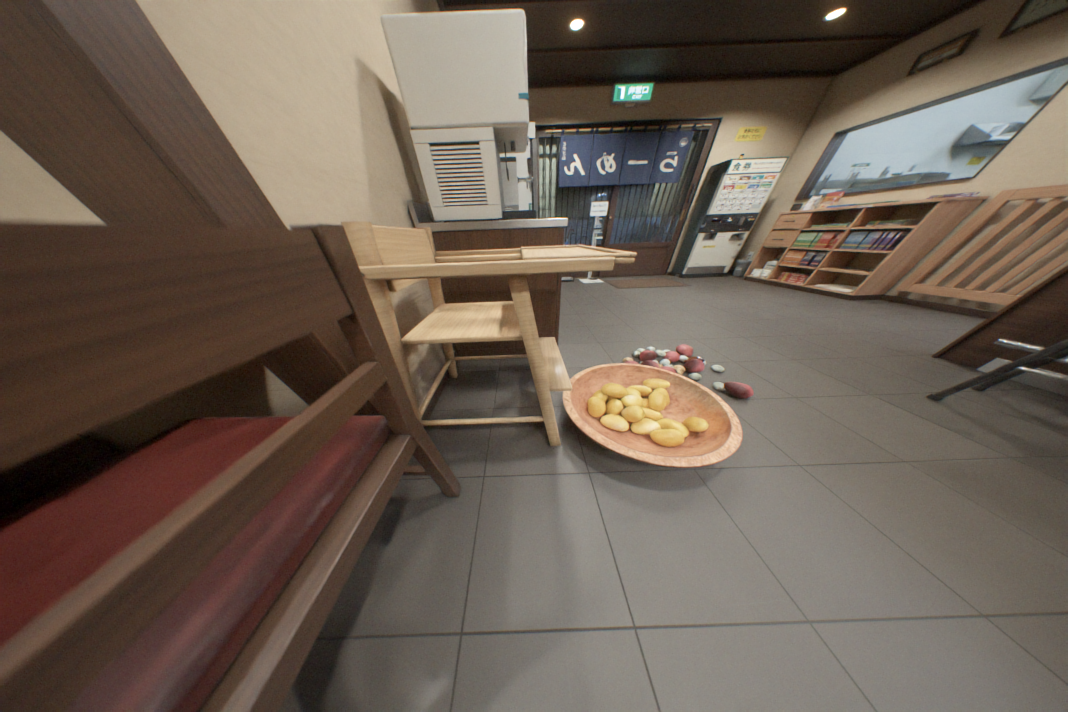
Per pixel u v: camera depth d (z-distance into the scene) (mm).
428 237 646
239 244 136
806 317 1678
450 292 1025
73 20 202
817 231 2313
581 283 3107
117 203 280
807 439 724
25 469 538
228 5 327
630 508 561
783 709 321
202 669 163
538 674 353
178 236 112
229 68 323
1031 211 1393
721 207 2626
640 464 666
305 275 177
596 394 823
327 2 511
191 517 123
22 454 79
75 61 210
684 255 3111
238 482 142
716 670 351
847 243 2000
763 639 376
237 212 311
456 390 1020
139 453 332
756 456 676
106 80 217
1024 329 930
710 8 1505
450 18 586
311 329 185
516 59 632
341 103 533
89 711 147
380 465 338
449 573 464
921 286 1745
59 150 248
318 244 187
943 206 1543
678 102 2284
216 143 294
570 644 378
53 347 83
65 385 86
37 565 217
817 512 539
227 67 321
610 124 2404
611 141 2400
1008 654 355
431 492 613
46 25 197
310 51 458
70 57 208
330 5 520
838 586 428
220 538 135
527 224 850
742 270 3051
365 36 642
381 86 706
